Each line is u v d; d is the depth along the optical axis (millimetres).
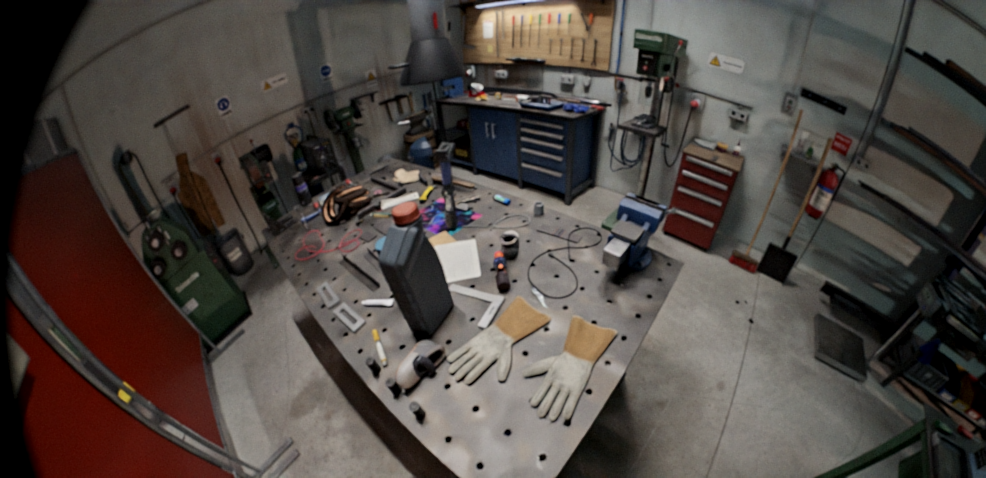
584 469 1345
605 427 1499
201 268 1376
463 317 892
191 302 1351
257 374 1507
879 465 1159
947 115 882
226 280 1631
